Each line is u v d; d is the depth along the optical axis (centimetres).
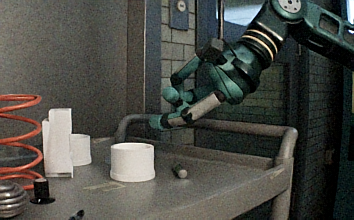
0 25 65.2
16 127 69.6
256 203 42.4
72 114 80.0
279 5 48.9
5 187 31.7
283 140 51.2
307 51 164.2
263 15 48.5
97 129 85.4
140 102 88.1
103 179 49.3
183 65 50.9
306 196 178.2
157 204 39.2
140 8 86.8
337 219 179.2
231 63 46.4
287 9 48.7
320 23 50.2
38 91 73.2
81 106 81.7
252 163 55.0
